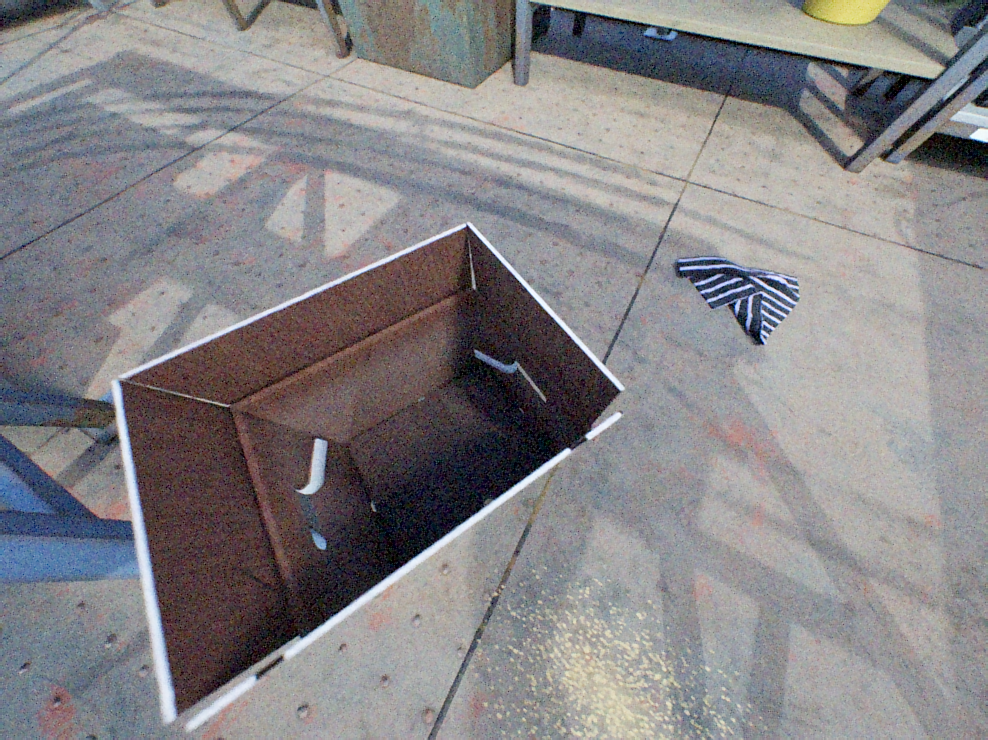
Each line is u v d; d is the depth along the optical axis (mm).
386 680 378
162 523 176
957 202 802
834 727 363
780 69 1146
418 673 382
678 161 877
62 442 508
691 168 861
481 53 1010
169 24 1303
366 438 507
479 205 785
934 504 473
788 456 504
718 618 408
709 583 426
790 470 494
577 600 416
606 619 407
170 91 1042
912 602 418
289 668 384
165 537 173
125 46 1201
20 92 1029
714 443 513
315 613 244
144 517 169
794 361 585
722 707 370
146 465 188
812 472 493
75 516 264
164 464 199
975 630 404
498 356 454
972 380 569
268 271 680
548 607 412
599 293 657
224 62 1143
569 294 656
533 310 251
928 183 838
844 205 793
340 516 362
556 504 470
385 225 749
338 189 812
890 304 648
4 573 221
